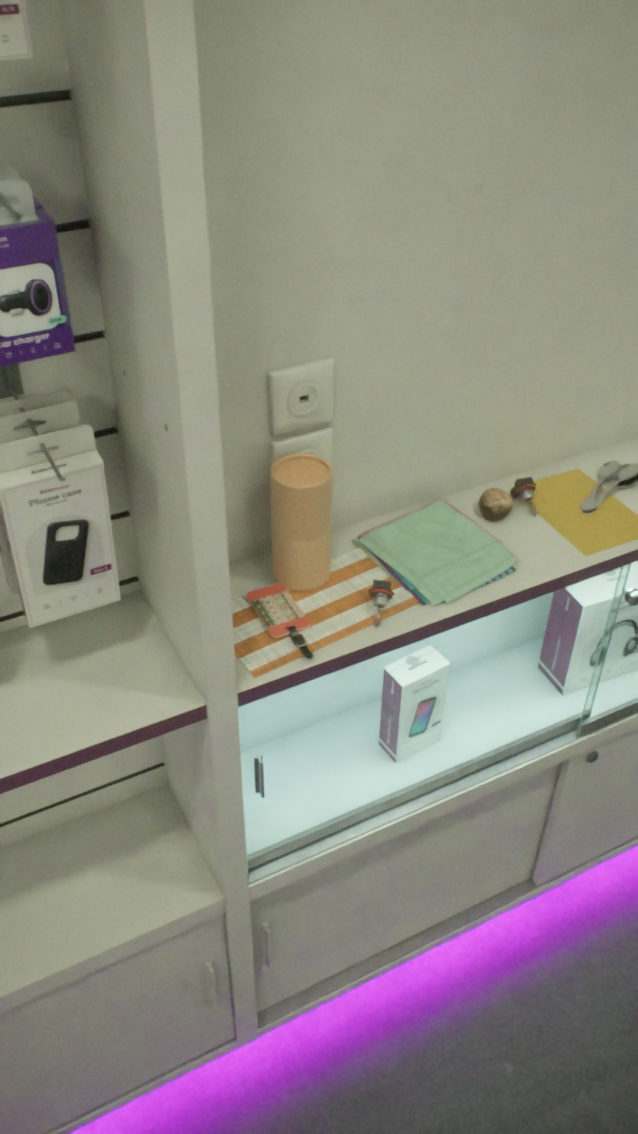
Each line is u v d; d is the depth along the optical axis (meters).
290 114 0.966
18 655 1.131
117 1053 1.430
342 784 1.463
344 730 1.547
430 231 1.123
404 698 1.405
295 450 1.203
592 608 1.495
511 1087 1.632
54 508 0.928
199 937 1.354
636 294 1.341
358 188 1.048
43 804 1.367
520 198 1.156
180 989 1.410
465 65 1.024
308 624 1.164
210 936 1.366
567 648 1.557
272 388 1.135
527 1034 1.702
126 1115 1.593
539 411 1.384
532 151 1.126
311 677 1.133
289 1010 1.615
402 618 1.187
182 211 0.739
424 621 1.183
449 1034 1.701
